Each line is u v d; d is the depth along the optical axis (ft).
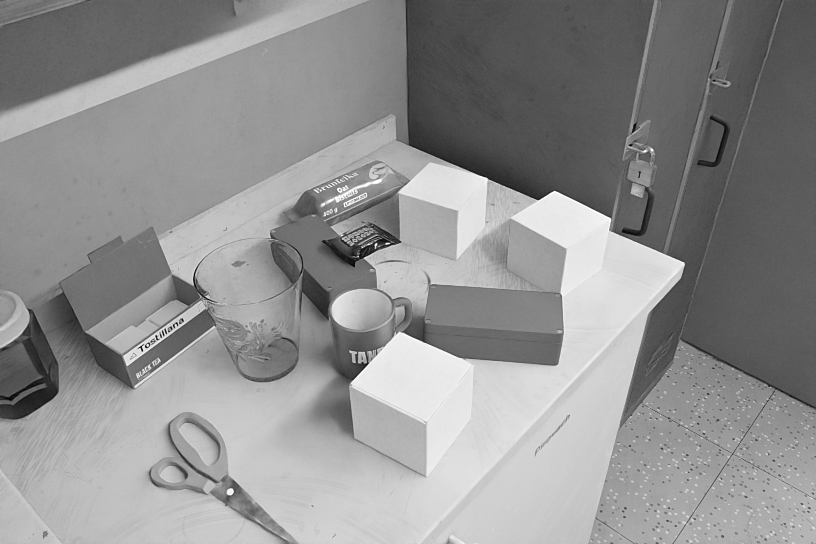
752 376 6.920
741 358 6.885
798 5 5.120
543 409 2.873
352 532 2.473
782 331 6.440
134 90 3.146
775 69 5.432
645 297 3.374
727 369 6.996
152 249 3.149
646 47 3.353
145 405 2.928
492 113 4.157
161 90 3.242
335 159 4.224
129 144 3.235
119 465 2.705
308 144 4.082
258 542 2.452
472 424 2.820
